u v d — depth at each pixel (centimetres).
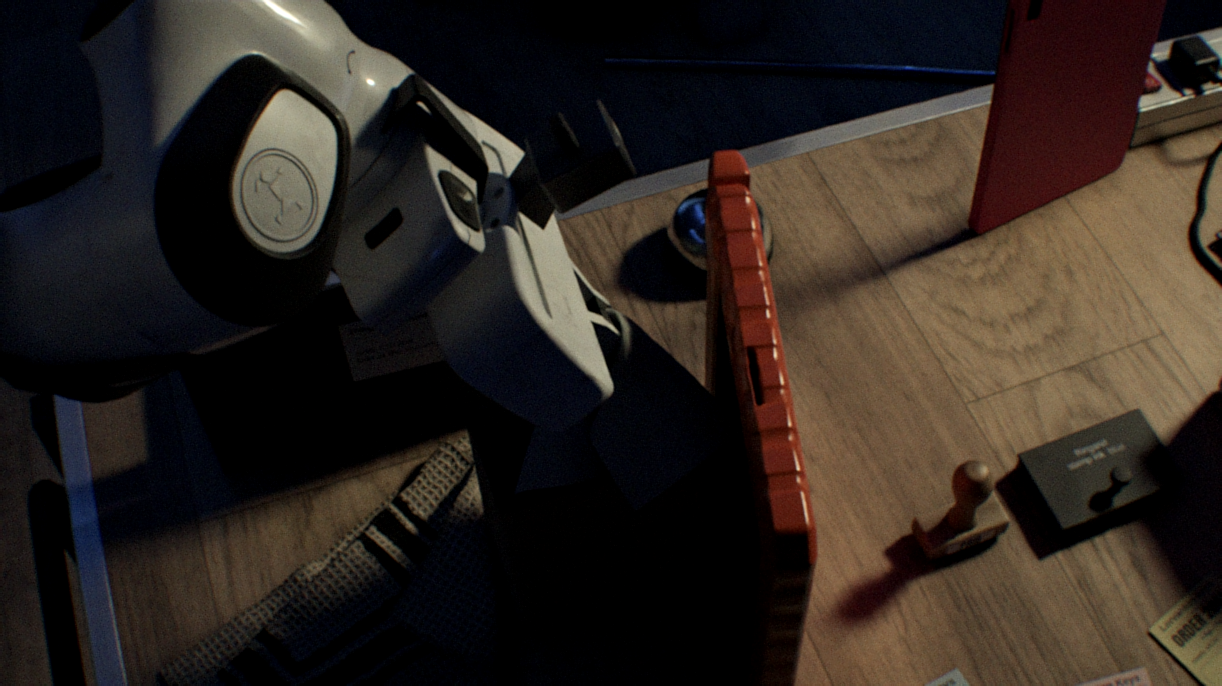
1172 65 120.0
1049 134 108.8
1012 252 112.8
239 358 94.3
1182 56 117.7
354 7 268.7
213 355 60.7
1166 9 259.7
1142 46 106.8
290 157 56.9
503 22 263.1
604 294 112.1
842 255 113.4
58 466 113.6
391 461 103.2
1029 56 100.3
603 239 115.7
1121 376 104.5
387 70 64.6
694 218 110.3
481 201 66.9
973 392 104.4
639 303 111.3
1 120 255.4
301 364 96.3
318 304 92.5
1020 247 113.1
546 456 79.7
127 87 56.4
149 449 104.8
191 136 54.9
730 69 251.2
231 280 54.9
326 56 61.3
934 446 101.6
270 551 98.8
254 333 58.0
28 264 59.9
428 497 99.7
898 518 98.0
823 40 255.9
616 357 76.9
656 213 117.2
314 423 101.4
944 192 117.3
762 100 246.3
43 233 59.7
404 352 98.1
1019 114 104.9
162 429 105.9
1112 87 108.7
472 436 85.7
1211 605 91.5
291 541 99.3
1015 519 97.3
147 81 56.2
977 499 91.0
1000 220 114.0
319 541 99.2
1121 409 102.6
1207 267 110.9
